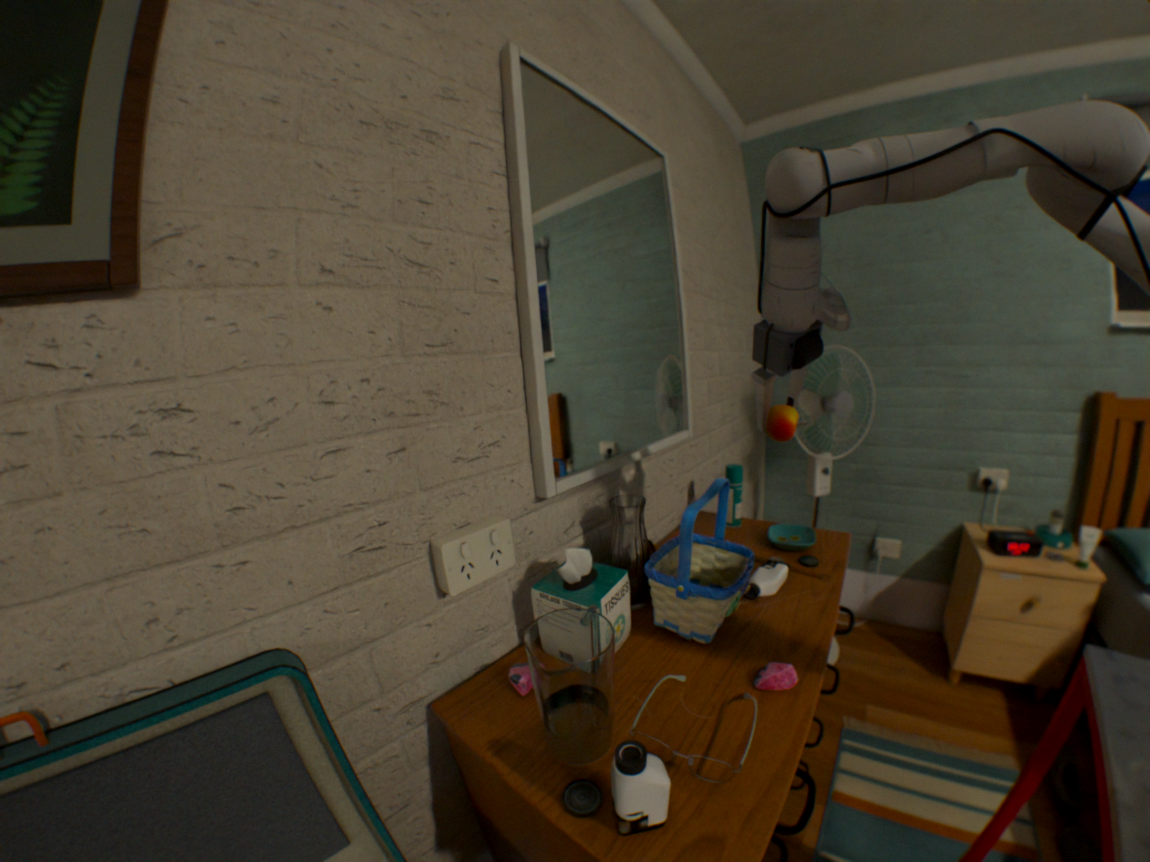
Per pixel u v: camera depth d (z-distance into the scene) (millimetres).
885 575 1402
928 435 1231
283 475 347
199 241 268
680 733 385
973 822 514
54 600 183
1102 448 723
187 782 219
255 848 239
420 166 435
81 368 204
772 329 461
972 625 904
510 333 568
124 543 232
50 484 187
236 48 249
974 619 900
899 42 778
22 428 170
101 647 207
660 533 952
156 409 255
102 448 221
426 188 445
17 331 162
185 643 266
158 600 251
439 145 450
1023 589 784
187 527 276
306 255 348
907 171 258
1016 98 718
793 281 395
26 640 159
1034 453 939
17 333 162
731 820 267
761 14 802
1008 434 1005
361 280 398
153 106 209
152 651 241
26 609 164
